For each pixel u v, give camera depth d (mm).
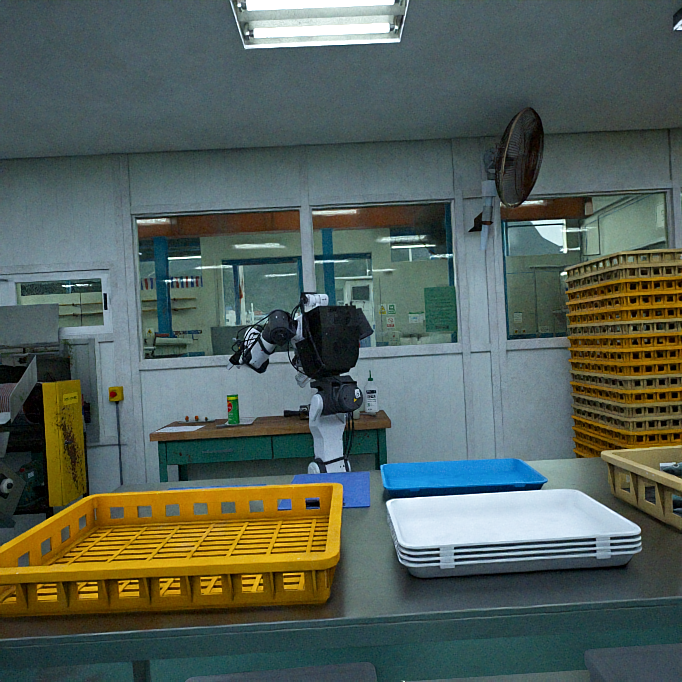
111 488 3160
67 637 704
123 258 3128
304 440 2743
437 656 1896
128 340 3133
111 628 715
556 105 2775
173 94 2435
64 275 3137
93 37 1965
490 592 759
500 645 1943
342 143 3147
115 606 754
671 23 2075
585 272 2810
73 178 3140
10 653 702
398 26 1976
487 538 885
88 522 1089
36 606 757
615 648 1286
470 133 3097
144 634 706
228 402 2855
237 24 1839
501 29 2054
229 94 2463
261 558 745
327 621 710
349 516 1121
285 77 2334
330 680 1227
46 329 3077
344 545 963
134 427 3140
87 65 2153
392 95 2561
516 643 1950
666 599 719
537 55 2262
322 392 2269
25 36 1937
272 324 2200
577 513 982
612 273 2546
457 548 798
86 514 1084
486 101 2682
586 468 1405
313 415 2287
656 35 2155
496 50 2204
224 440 2735
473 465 1422
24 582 738
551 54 2259
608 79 2515
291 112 2689
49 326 3080
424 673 1804
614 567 817
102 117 2632
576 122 3017
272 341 2264
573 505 1011
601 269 2645
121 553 967
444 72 2365
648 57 2328
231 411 2850
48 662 703
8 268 3117
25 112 2535
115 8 1807
